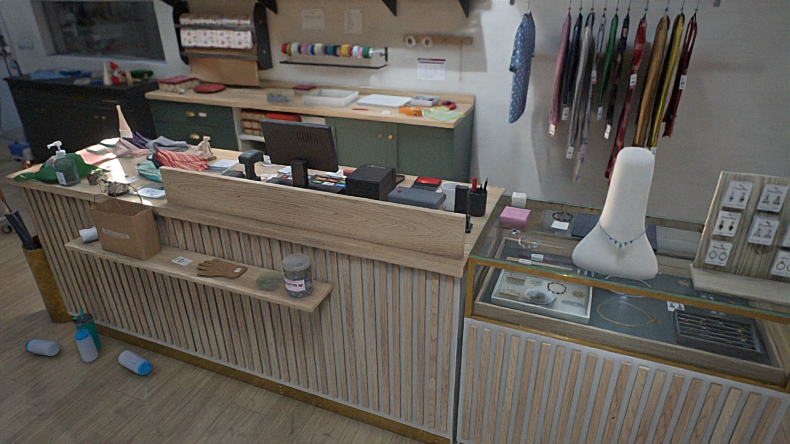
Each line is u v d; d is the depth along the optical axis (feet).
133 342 8.606
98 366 8.191
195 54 13.438
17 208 13.840
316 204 5.697
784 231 4.342
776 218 4.286
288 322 6.668
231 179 6.050
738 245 4.536
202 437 6.903
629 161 4.396
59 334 8.939
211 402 7.464
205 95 12.859
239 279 6.164
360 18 11.814
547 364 5.365
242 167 7.861
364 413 6.987
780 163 9.773
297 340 6.754
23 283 10.446
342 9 11.901
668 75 8.345
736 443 4.845
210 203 6.368
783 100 9.325
